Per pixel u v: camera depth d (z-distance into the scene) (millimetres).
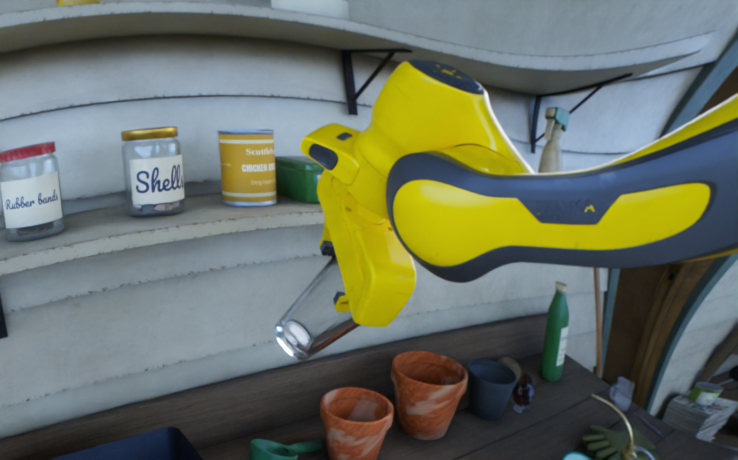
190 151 806
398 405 1038
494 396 1031
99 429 963
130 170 667
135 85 713
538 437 1016
